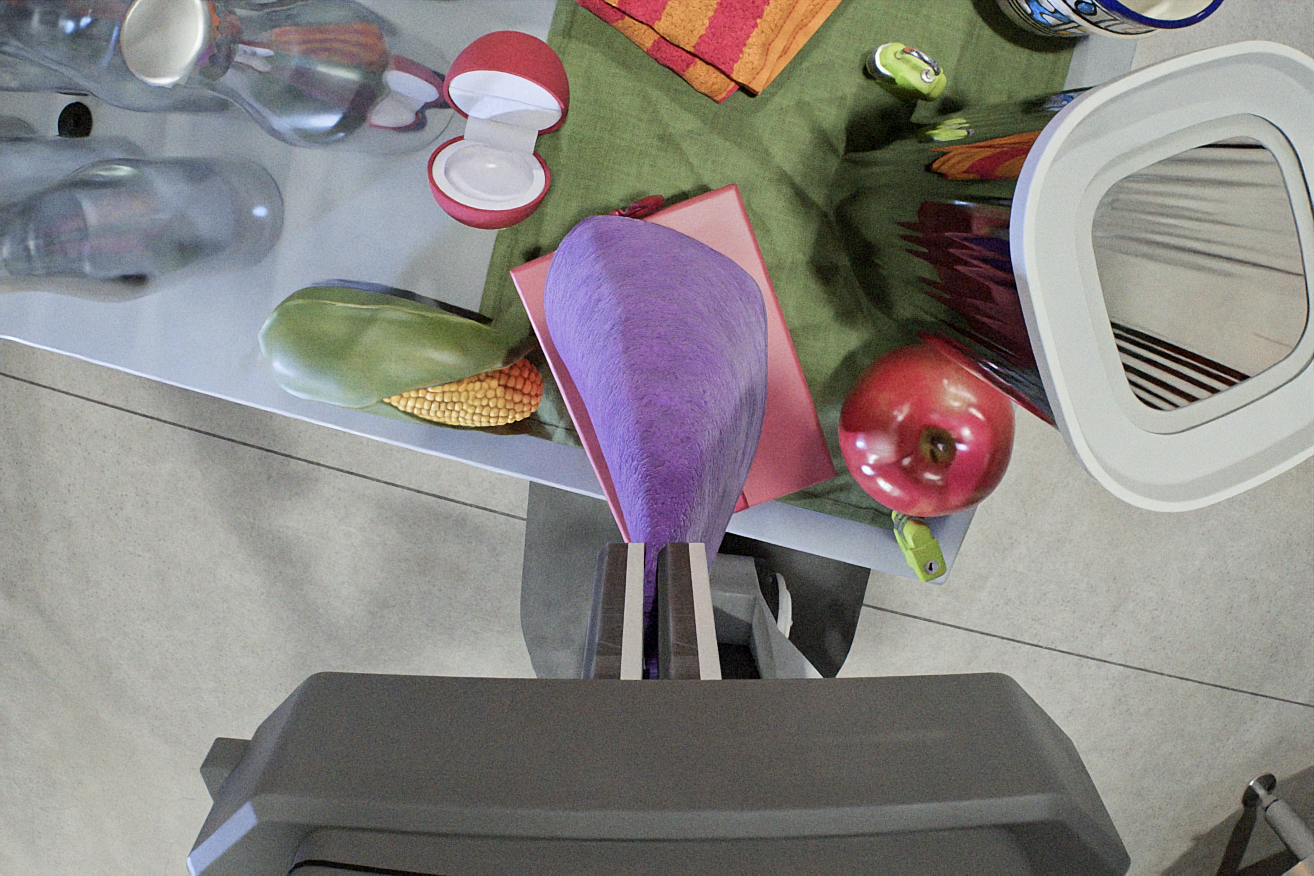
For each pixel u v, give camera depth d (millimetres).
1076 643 1363
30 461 1258
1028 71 396
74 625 1361
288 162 413
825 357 447
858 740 97
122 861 1554
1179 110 176
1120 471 205
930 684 106
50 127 402
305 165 414
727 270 304
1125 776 1464
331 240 427
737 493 287
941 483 392
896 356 399
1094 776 1461
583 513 1102
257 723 1419
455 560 1311
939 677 107
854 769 93
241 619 1349
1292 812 1367
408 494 1275
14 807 1519
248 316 440
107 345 444
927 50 394
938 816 88
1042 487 1270
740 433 254
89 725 1434
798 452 364
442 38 394
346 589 1329
